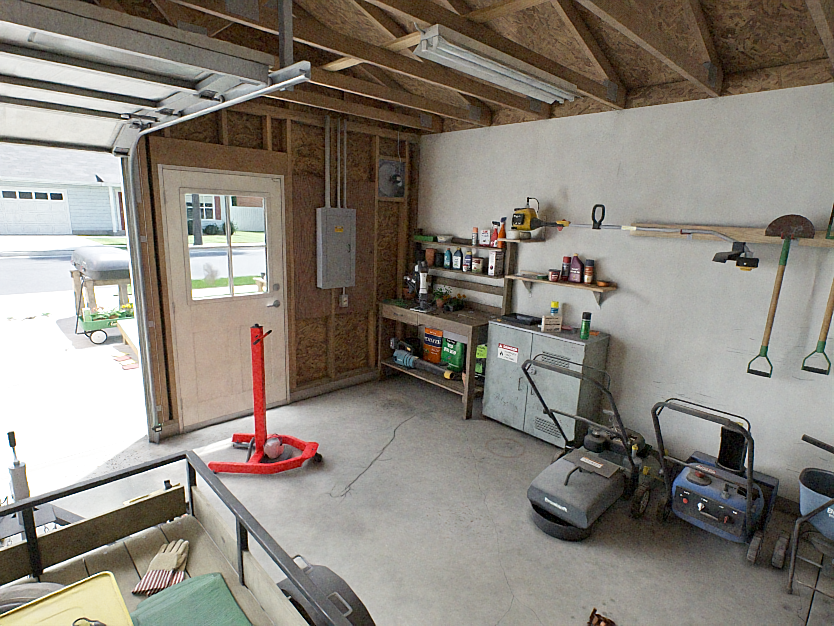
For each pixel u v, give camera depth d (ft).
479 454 11.679
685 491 8.695
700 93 9.908
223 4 6.452
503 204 13.871
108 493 9.547
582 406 11.642
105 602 3.842
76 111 8.035
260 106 11.994
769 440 9.812
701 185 10.113
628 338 11.687
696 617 7.095
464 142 14.627
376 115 13.332
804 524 9.420
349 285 14.636
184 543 6.081
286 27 5.140
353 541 8.438
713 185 9.952
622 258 11.541
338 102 12.409
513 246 13.628
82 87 6.599
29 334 20.434
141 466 6.185
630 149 11.076
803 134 8.798
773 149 9.148
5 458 10.678
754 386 9.882
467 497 9.883
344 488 10.033
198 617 5.023
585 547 8.515
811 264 8.956
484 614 7.002
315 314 14.350
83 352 18.305
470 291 15.233
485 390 13.499
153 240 11.116
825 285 8.848
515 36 10.181
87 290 20.818
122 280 21.846
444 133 15.171
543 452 11.902
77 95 6.599
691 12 7.894
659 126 10.561
